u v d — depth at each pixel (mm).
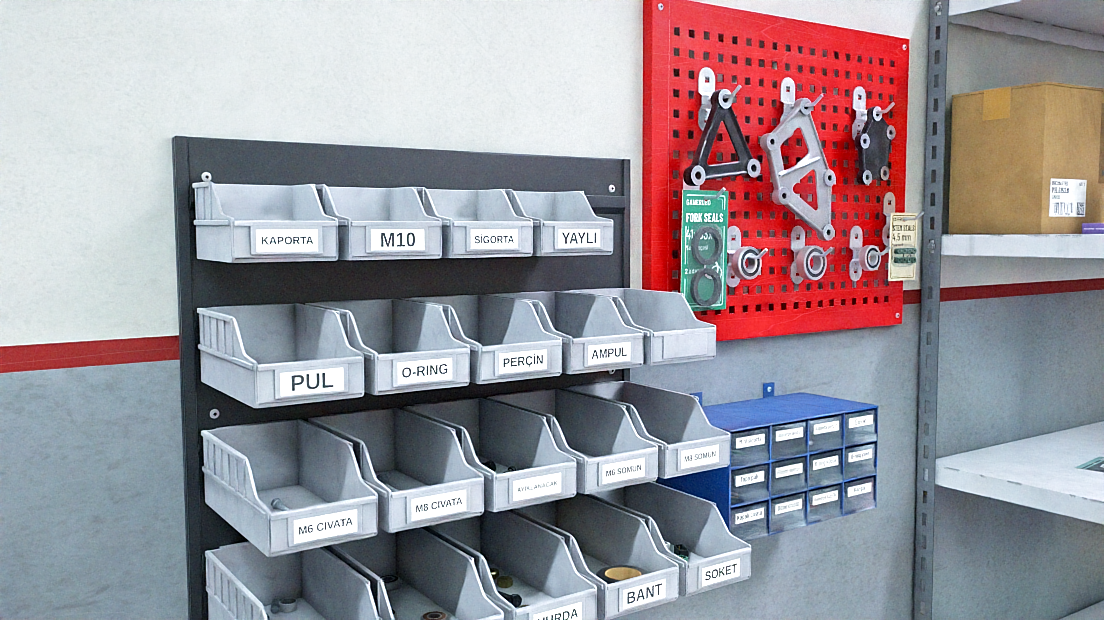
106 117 933
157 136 960
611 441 1136
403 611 1015
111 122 936
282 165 1021
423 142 1126
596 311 1147
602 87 1269
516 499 964
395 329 1086
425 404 1124
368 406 1095
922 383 1692
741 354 1449
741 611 1484
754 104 1403
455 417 1147
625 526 1122
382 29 1089
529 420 1073
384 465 1098
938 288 1657
